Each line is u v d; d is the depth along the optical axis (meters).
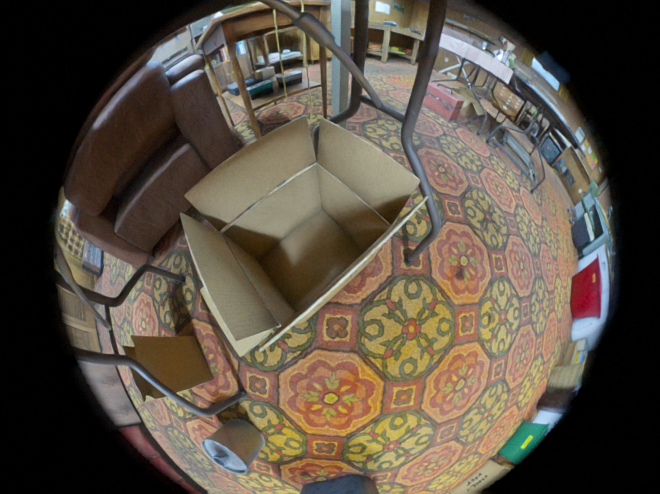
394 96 1.068
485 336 0.460
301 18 0.062
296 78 0.556
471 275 0.550
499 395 0.336
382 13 1.022
